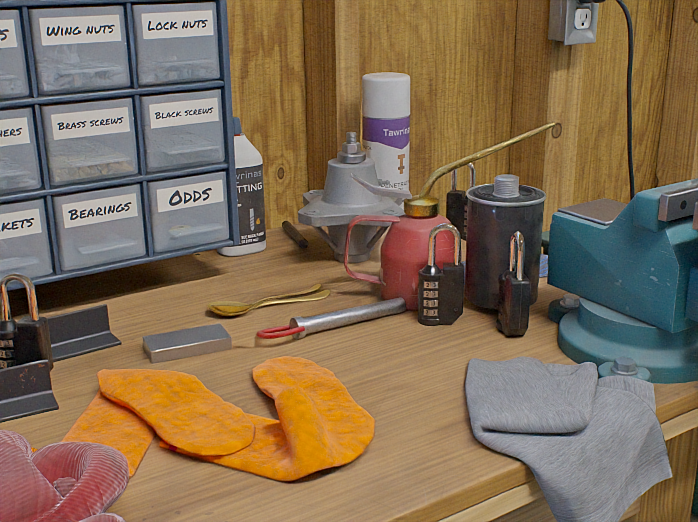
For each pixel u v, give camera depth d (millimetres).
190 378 734
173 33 883
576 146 1502
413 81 1386
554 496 650
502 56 1475
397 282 914
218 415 685
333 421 688
